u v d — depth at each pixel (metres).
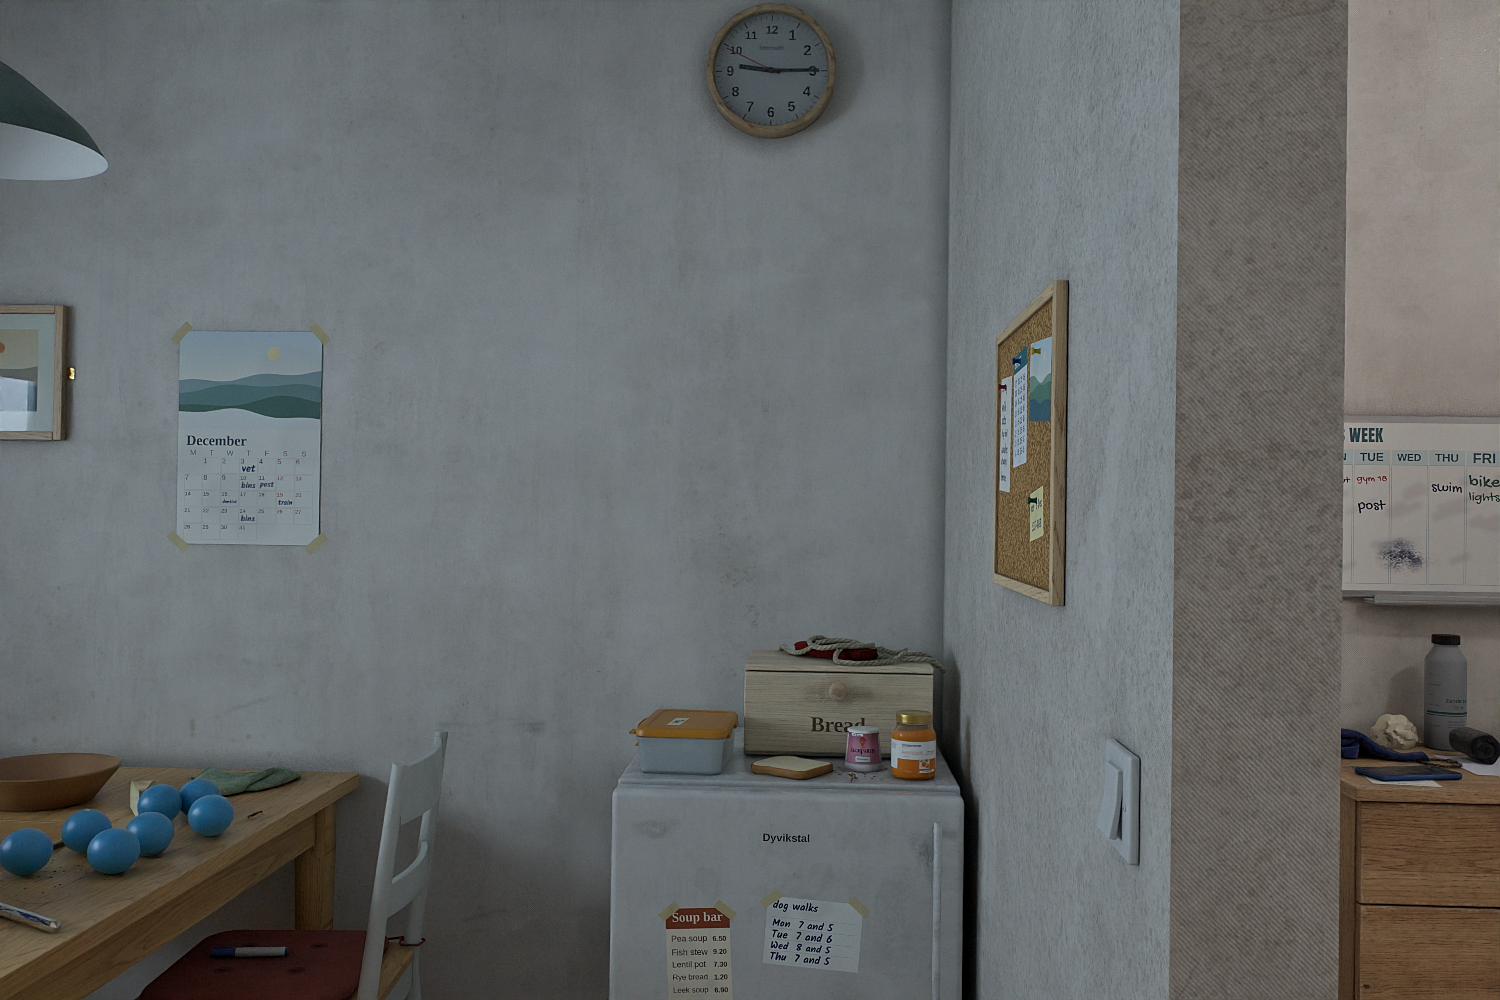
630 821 2.003
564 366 2.621
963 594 2.236
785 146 2.603
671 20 2.616
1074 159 1.315
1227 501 0.930
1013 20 1.745
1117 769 1.044
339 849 2.634
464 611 2.626
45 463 2.672
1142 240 1.035
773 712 2.251
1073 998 1.263
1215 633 0.930
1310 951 0.924
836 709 2.246
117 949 1.807
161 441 2.660
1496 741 2.275
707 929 1.995
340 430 2.642
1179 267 0.934
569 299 2.621
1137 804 1.017
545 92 2.628
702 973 1.995
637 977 2.000
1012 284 1.722
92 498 2.666
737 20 2.565
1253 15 0.933
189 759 2.651
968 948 2.098
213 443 2.652
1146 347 1.017
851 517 2.589
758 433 2.600
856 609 2.587
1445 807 2.081
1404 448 2.525
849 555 2.588
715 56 2.573
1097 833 1.167
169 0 2.668
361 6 2.648
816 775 2.100
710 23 2.613
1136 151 1.058
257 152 2.656
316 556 2.642
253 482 2.647
